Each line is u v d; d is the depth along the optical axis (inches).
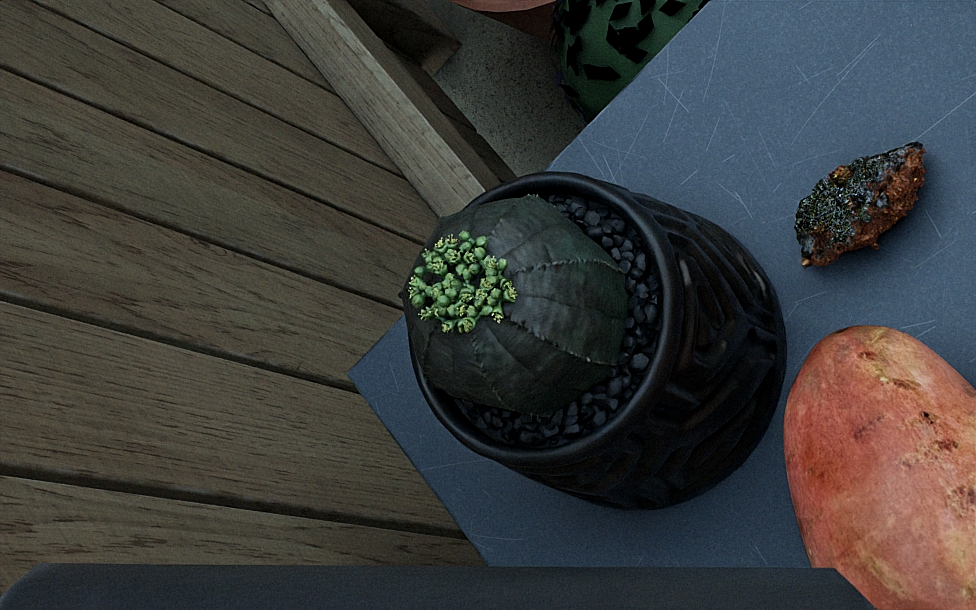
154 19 48.12
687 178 26.93
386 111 57.12
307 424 34.12
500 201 22.48
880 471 21.33
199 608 2.59
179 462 28.66
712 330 23.56
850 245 24.62
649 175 27.23
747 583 2.72
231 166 43.17
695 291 23.30
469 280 21.59
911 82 25.56
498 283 21.61
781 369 25.52
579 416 23.35
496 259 21.71
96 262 32.32
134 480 27.05
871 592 21.14
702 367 23.45
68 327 29.34
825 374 22.45
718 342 23.90
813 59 26.32
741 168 26.55
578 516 26.80
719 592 2.67
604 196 23.41
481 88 75.15
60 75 38.70
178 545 26.50
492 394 22.09
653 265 23.01
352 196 49.70
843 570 21.43
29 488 24.48
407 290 22.52
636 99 27.56
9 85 35.84
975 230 24.76
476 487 27.68
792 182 26.14
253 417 32.38
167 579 2.71
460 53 75.94
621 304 22.78
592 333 22.04
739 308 24.40
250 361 34.65
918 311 24.94
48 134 35.41
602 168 27.63
